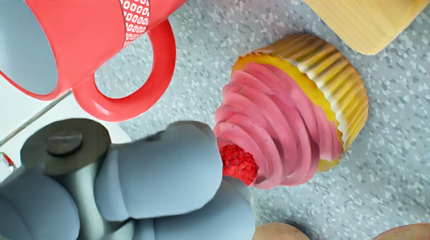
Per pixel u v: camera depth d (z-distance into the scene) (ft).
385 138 1.503
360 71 1.452
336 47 1.459
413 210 1.561
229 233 0.450
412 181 1.519
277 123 1.399
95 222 0.427
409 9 1.201
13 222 0.398
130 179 0.415
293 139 1.398
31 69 1.575
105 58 1.491
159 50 1.608
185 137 0.420
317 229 1.800
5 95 2.091
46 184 0.408
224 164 1.393
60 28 1.379
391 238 1.259
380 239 1.271
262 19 1.545
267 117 1.396
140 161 0.415
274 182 1.442
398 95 1.424
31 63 1.583
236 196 0.458
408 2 1.194
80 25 1.401
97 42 1.438
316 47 1.451
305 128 1.402
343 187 1.661
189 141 0.418
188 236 0.450
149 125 2.026
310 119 1.404
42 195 0.406
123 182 0.416
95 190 0.417
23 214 0.401
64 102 2.127
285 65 1.414
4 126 2.066
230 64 1.683
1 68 1.571
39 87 1.538
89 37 1.420
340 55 1.453
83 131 0.430
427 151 1.452
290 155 1.420
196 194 0.418
